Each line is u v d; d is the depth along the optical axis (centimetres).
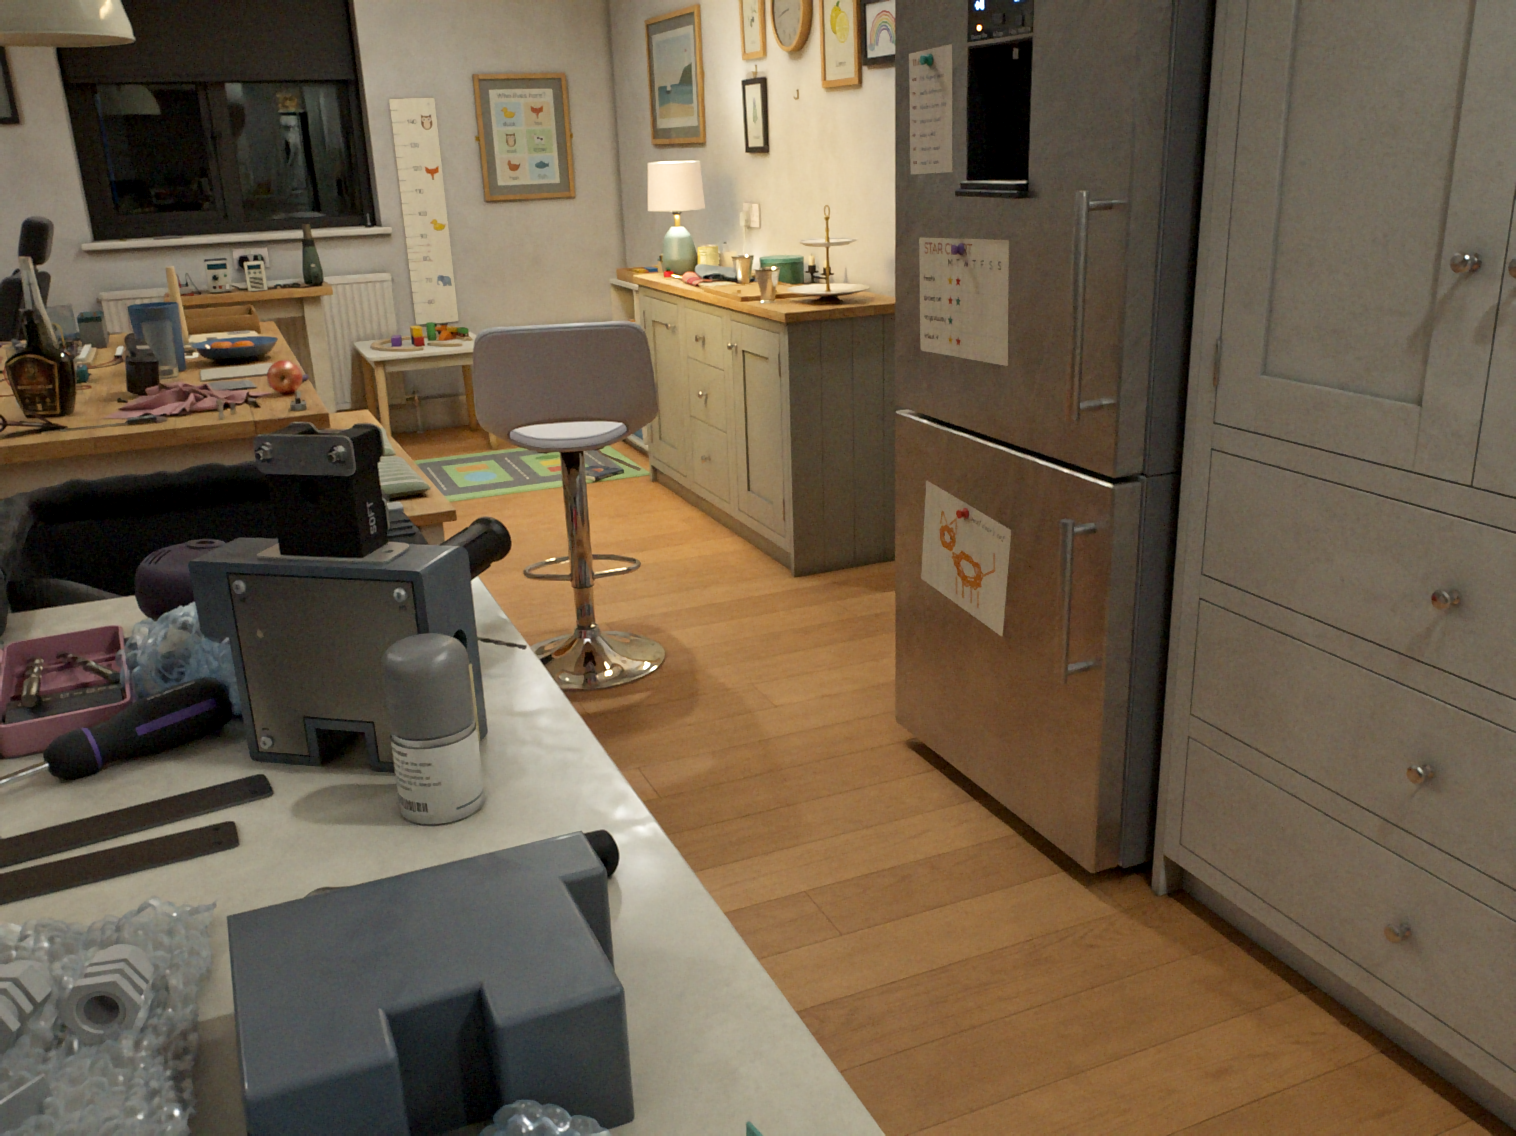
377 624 71.4
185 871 64.9
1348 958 184.2
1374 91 158.3
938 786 262.6
